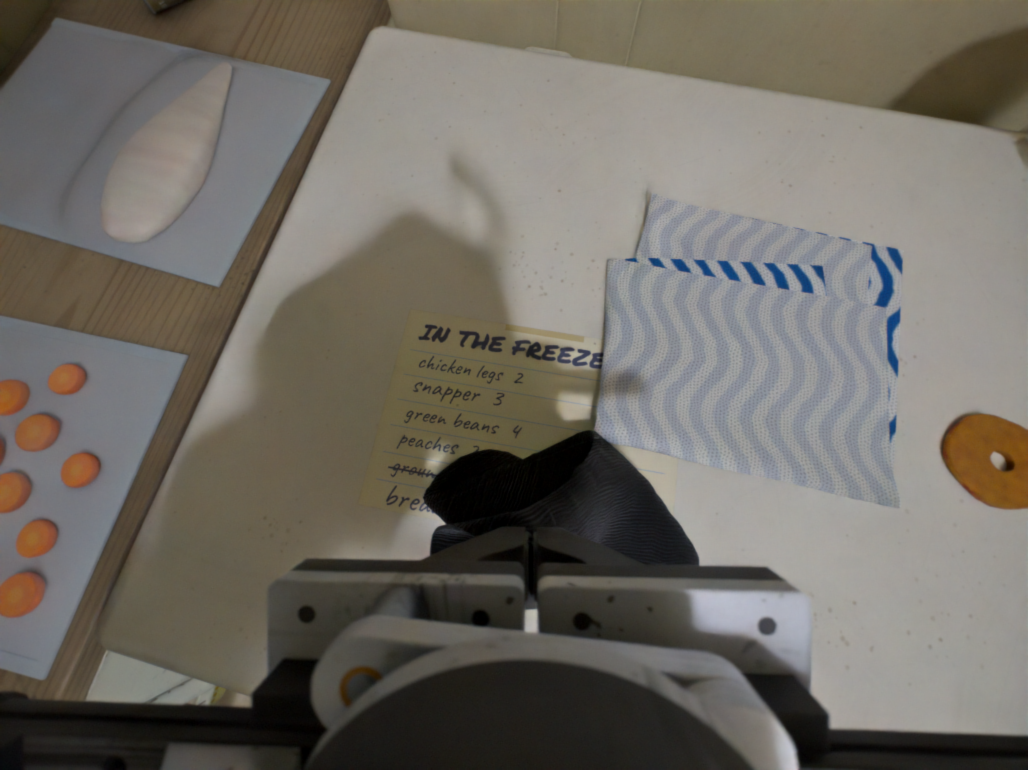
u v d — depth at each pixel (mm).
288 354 251
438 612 68
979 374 238
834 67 355
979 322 246
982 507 219
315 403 243
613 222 270
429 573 72
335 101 343
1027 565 211
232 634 212
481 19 389
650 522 208
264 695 61
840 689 199
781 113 289
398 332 253
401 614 60
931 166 275
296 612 69
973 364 239
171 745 59
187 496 231
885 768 55
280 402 243
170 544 224
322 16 366
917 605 208
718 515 221
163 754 59
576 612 67
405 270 264
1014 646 202
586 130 289
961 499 220
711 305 248
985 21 305
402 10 399
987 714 195
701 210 268
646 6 348
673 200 269
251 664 208
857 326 243
